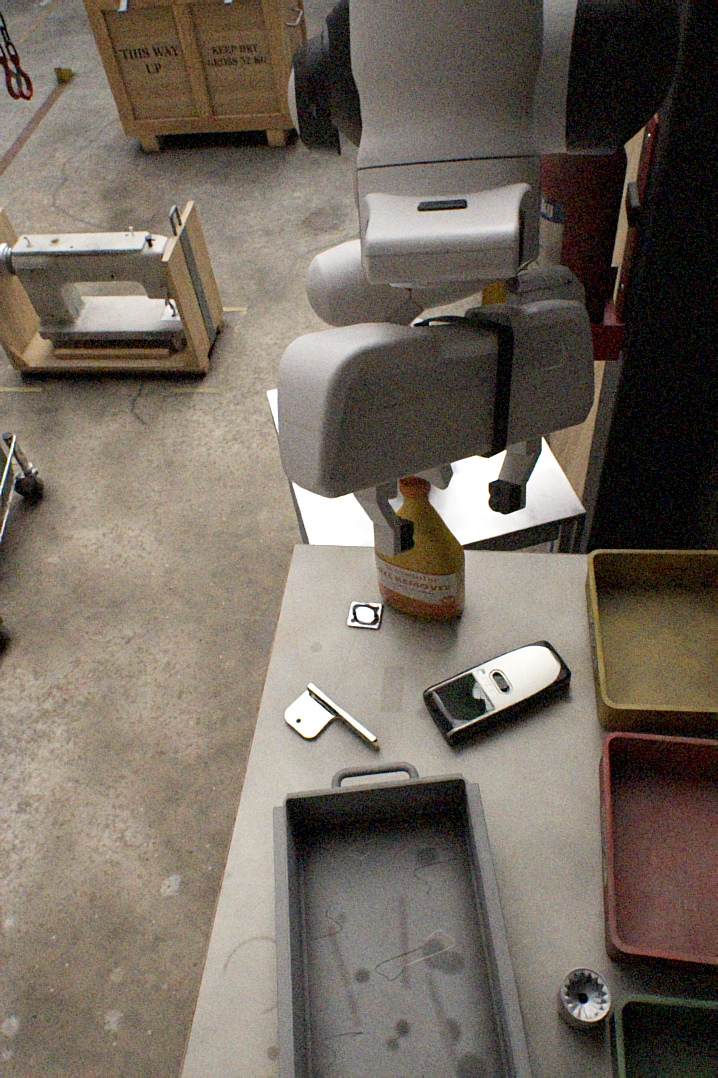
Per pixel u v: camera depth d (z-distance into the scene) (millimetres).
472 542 1259
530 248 391
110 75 3289
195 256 2442
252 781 911
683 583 1001
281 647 1013
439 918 801
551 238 1068
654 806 843
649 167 1002
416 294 1101
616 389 1217
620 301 1180
